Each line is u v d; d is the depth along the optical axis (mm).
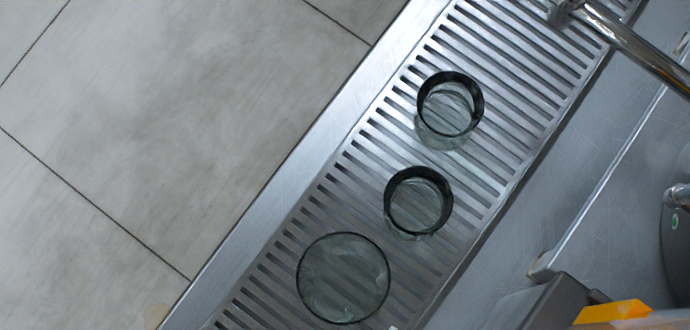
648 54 579
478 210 739
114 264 1644
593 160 775
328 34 1729
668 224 650
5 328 1621
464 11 801
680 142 690
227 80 1713
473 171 746
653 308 664
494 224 765
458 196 742
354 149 751
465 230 736
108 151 1688
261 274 731
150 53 1726
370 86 791
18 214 1665
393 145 751
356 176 771
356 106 787
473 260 759
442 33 771
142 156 1685
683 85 576
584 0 580
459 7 779
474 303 751
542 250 760
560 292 510
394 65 795
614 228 677
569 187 770
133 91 1711
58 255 1648
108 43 1732
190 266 1641
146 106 1705
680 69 577
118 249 1649
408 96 785
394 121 781
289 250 759
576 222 680
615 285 668
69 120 1701
